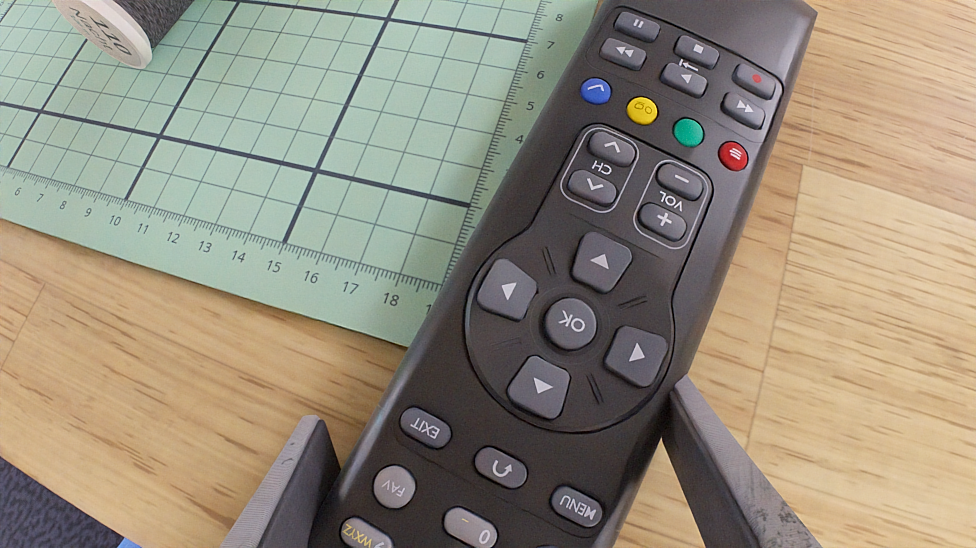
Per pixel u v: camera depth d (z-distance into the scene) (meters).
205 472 0.115
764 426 0.108
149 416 0.120
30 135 0.150
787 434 0.107
